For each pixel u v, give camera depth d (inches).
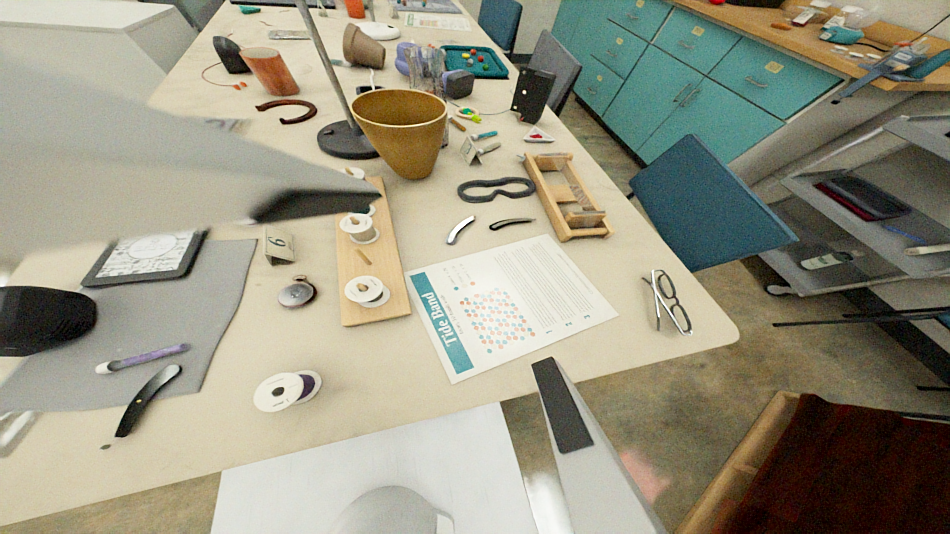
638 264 17.76
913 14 39.67
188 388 11.30
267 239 14.28
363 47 28.39
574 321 14.82
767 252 48.87
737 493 32.12
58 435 10.12
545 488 31.25
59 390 10.83
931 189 41.41
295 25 36.38
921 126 34.21
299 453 14.45
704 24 48.93
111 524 26.42
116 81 32.48
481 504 13.97
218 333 12.65
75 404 10.62
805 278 47.12
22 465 9.57
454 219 18.50
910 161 42.60
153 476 9.73
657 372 40.40
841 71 34.65
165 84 24.82
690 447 35.10
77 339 11.94
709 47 48.99
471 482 14.44
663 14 55.43
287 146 21.32
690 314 15.91
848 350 45.77
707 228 21.20
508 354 13.43
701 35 49.77
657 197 25.85
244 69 27.00
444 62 32.74
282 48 31.76
